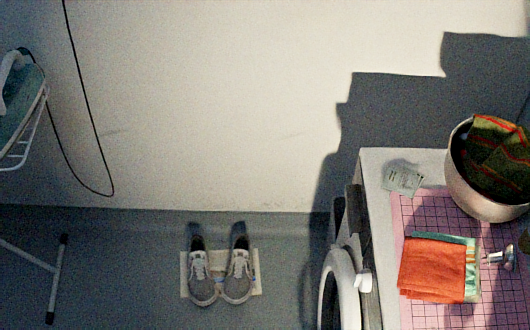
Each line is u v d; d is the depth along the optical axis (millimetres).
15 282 1814
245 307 1830
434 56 1390
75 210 1935
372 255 1057
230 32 1325
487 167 1066
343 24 1310
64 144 1642
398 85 1476
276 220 1999
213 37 1336
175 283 1873
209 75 1437
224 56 1387
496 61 1397
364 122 1595
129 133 1611
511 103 1530
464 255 997
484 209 985
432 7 1261
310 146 1677
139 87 1463
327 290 1456
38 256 1895
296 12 1280
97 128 1588
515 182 1039
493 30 1311
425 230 1058
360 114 1567
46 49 1333
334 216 1865
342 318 1141
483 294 966
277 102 1524
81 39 1317
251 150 1687
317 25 1312
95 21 1274
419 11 1273
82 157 1695
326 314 1478
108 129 1594
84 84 1443
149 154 1691
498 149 1068
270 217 1982
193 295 1798
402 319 932
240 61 1402
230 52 1376
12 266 1856
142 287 1853
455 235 1028
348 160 1735
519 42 1339
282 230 2035
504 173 1037
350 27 1317
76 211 1940
